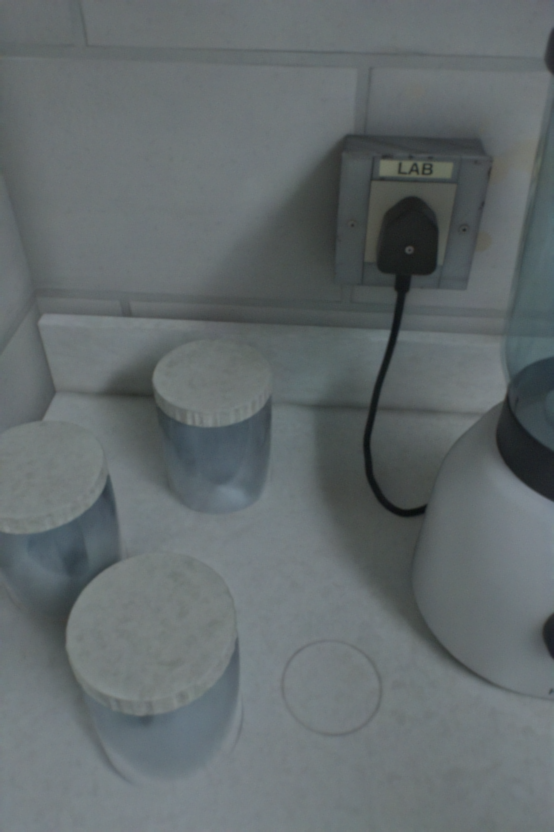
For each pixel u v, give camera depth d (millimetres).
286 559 535
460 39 470
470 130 508
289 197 553
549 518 377
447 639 461
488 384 636
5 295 571
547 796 410
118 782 415
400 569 529
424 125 509
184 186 554
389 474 603
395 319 547
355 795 410
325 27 471
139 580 386
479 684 461
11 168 555
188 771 395
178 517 566
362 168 488
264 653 477
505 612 409
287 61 487
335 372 641
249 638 485
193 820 400
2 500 429
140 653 353
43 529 428
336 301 613
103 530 471
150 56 492
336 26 470
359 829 397
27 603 481
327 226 567
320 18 468
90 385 674
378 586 518
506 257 573
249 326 628
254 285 609
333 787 413
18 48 495
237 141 527
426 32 468
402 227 486
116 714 355
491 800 408
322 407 668
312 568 529
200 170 544
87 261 606
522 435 380
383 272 511
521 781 416
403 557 537
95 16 477
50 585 467
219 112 514
